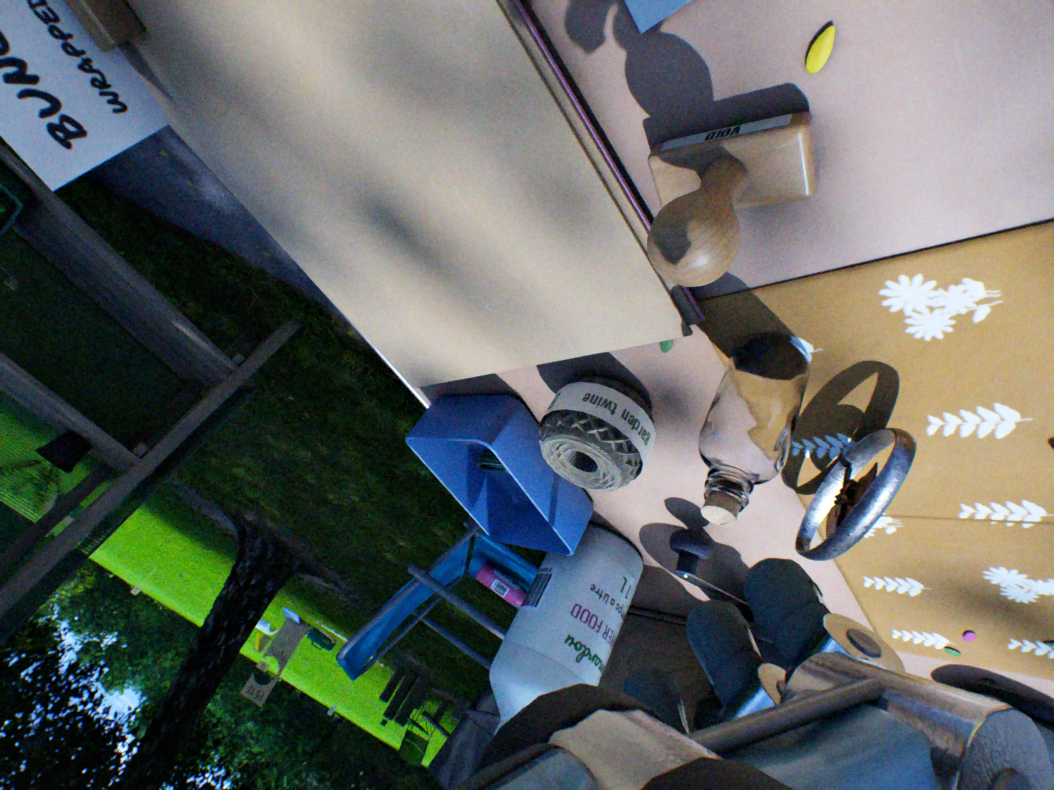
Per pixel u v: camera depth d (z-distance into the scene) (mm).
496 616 3768
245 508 5015
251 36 294
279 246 1779
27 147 300
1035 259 218
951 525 336
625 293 303
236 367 1859
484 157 281
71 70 311
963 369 263
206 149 378
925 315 253
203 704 5220
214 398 1804
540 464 460
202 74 330
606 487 376
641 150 259
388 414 2294
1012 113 191
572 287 317
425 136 289
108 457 1792
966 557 350
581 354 354
